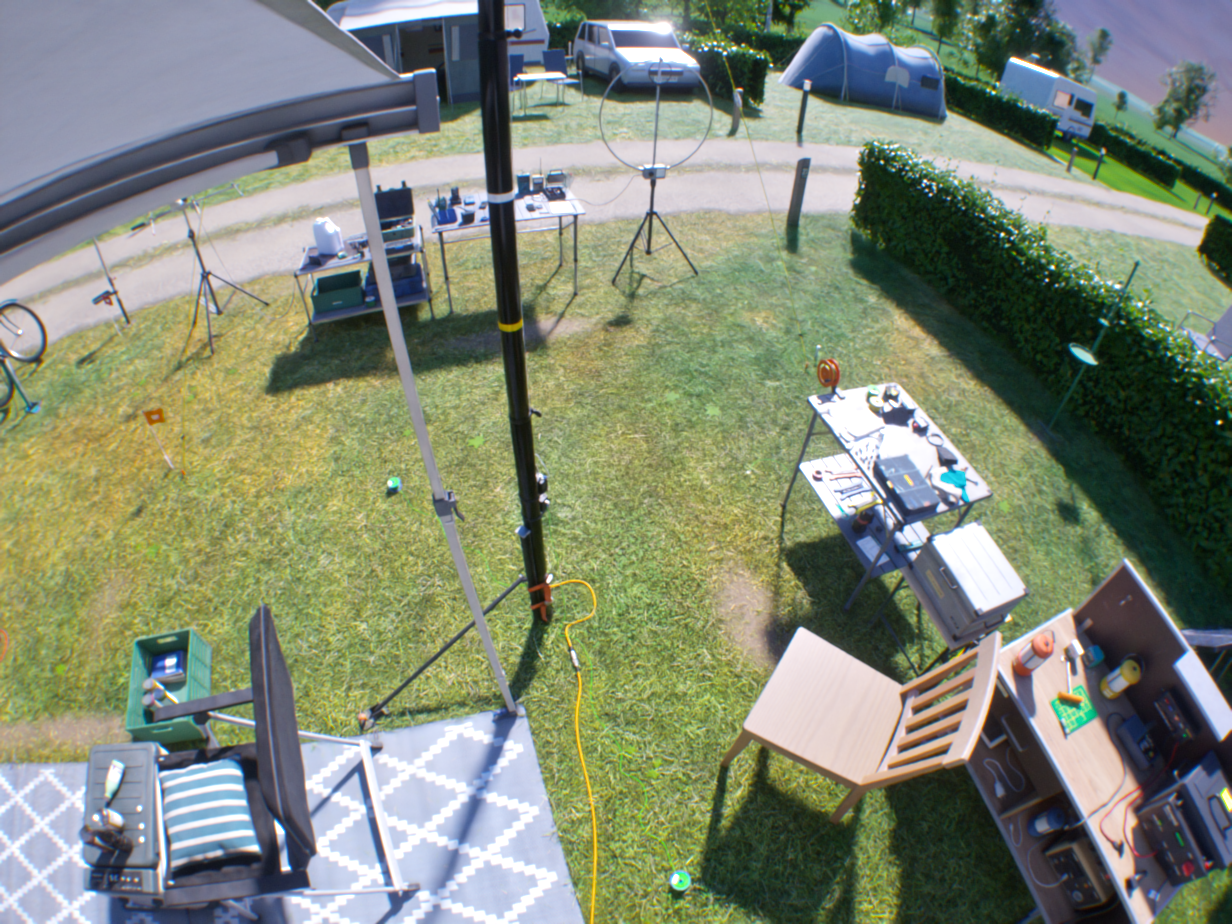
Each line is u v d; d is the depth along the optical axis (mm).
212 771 1404
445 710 2188
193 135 611
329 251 3699
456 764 2029
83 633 2170
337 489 2979
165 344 4014
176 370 3749
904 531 2550
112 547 2570
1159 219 10218
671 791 2004
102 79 110
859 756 1670
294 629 2378
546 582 2299
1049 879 1402
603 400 3585
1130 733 1323
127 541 2612
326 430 3302
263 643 1148
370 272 3870
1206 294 6677
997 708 1608
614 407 3528
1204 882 1388
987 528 2934
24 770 1583
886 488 2159
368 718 2123
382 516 2876
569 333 4097
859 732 1729
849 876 1737
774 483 3150
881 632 2489
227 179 533
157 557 2564
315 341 3960
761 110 10449
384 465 3130
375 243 814
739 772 2044
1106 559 2795
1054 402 3846
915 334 4386
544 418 3449
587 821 1910
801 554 2811
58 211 576
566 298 4426
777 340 4160
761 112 10346
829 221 6018
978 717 1293
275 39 169
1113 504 3110
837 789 1991
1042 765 1402
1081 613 1673
